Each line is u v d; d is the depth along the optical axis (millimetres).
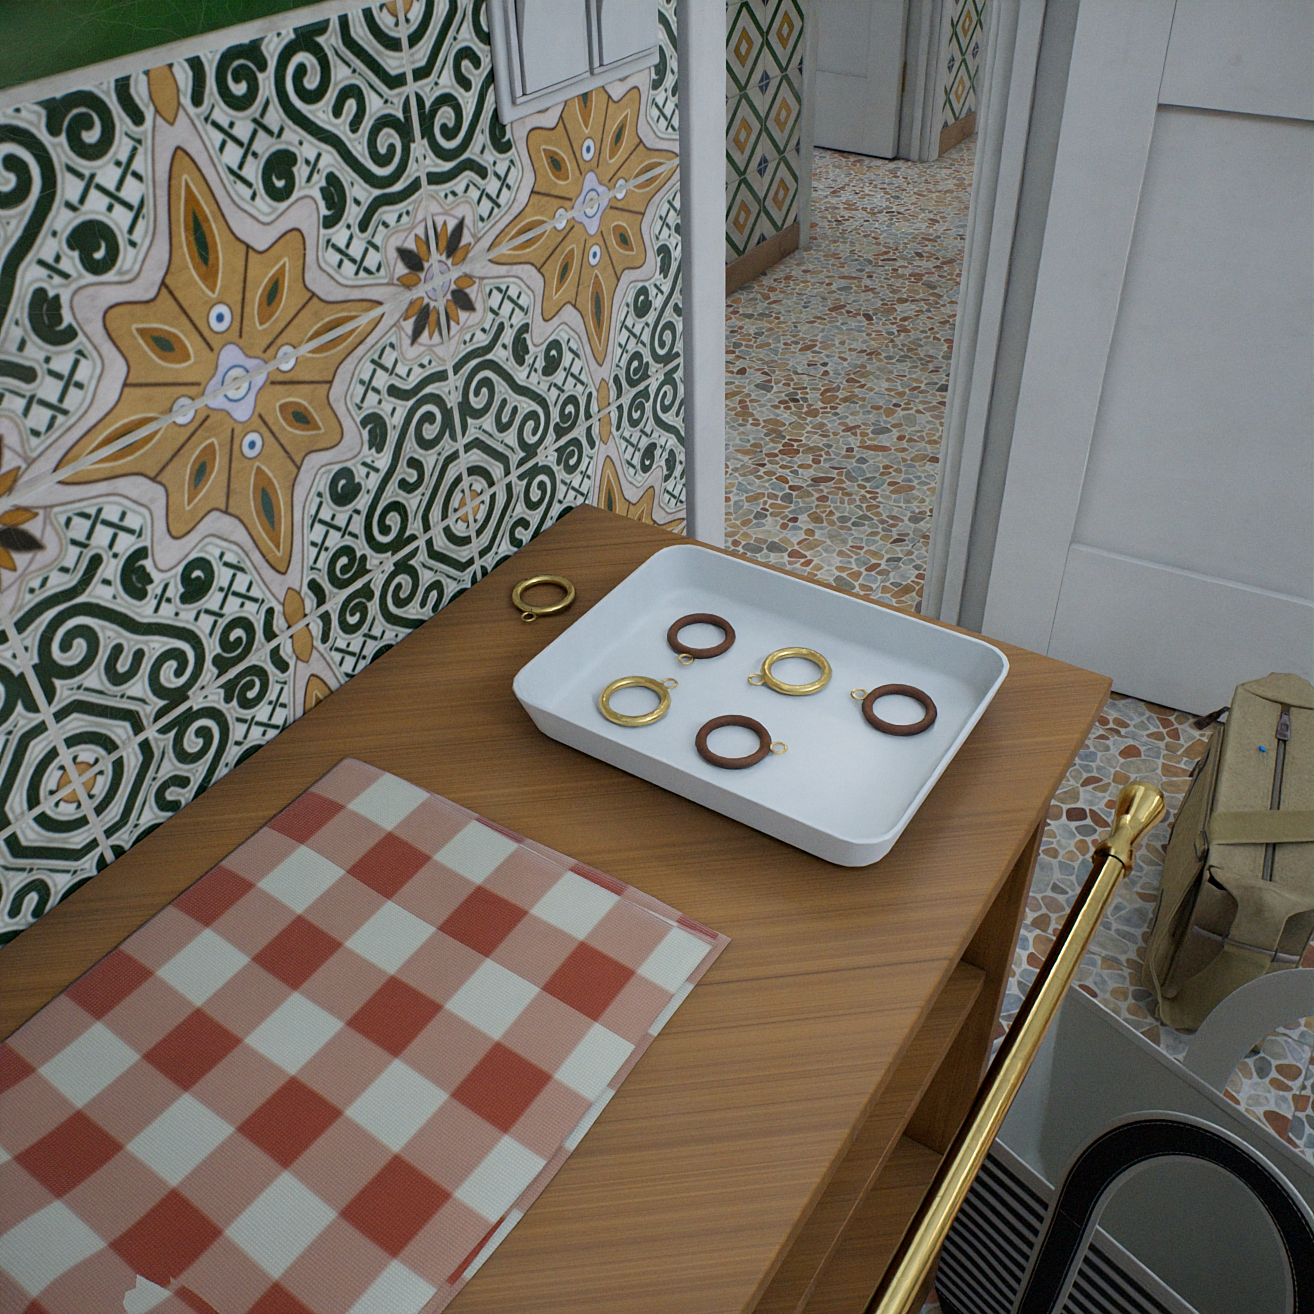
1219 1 1321
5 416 487
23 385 489
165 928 565
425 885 579
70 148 473
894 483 2401
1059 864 1626
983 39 4023
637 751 610
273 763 656
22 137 456
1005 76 1521
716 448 991
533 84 663
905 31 3774
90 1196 460
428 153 632
